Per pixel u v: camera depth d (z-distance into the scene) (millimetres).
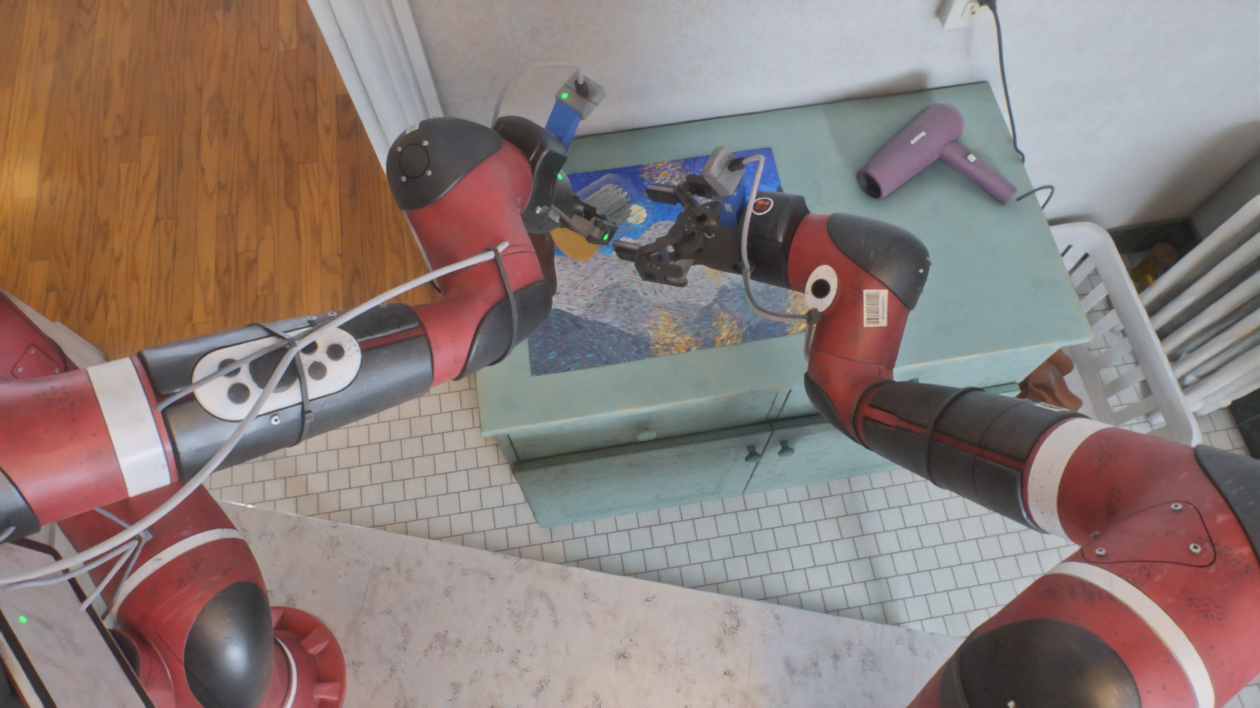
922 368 1334
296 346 571
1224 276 1811
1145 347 1953
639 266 957
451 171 680
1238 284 1865
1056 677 431
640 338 1337
